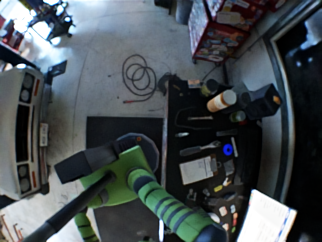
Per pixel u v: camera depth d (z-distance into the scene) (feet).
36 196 5.231
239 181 2.454
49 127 5.690
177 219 1.005
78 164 1.373
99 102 5.949
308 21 1.768
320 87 5.269
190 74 6.260
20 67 2.400
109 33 6.241
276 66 2.561
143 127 5.961
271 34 2.337
